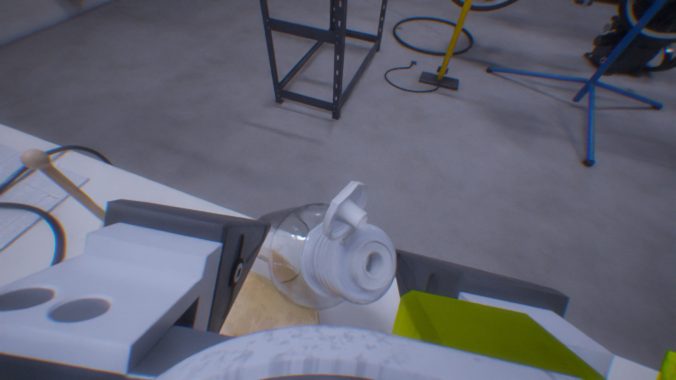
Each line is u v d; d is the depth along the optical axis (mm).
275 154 1404
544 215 1244
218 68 1868
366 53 2081
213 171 1319
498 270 1076
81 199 198
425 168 1389
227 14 2395
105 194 277
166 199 276
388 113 1648
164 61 1893
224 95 1688
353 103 1694
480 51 2176
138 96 1645
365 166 1380
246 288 198
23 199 266
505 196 1301
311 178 1318
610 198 1320
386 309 222
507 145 1519
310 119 1584
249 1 2589
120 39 2050
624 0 1566
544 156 1478
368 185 1306
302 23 2350
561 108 1752
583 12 2770
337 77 1383
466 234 1167
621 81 1984
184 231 60
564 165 1443
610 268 1101
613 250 1151
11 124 1455
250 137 1472
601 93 1878
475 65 2039
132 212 59
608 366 50
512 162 1440
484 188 1325
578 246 1155
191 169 1321
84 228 254
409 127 1577
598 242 1171
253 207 1205
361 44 2165
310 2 2638
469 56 2119
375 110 1660
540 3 2875
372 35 2058
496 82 1908
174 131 1475
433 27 2411
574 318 979
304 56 1826
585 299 1022
